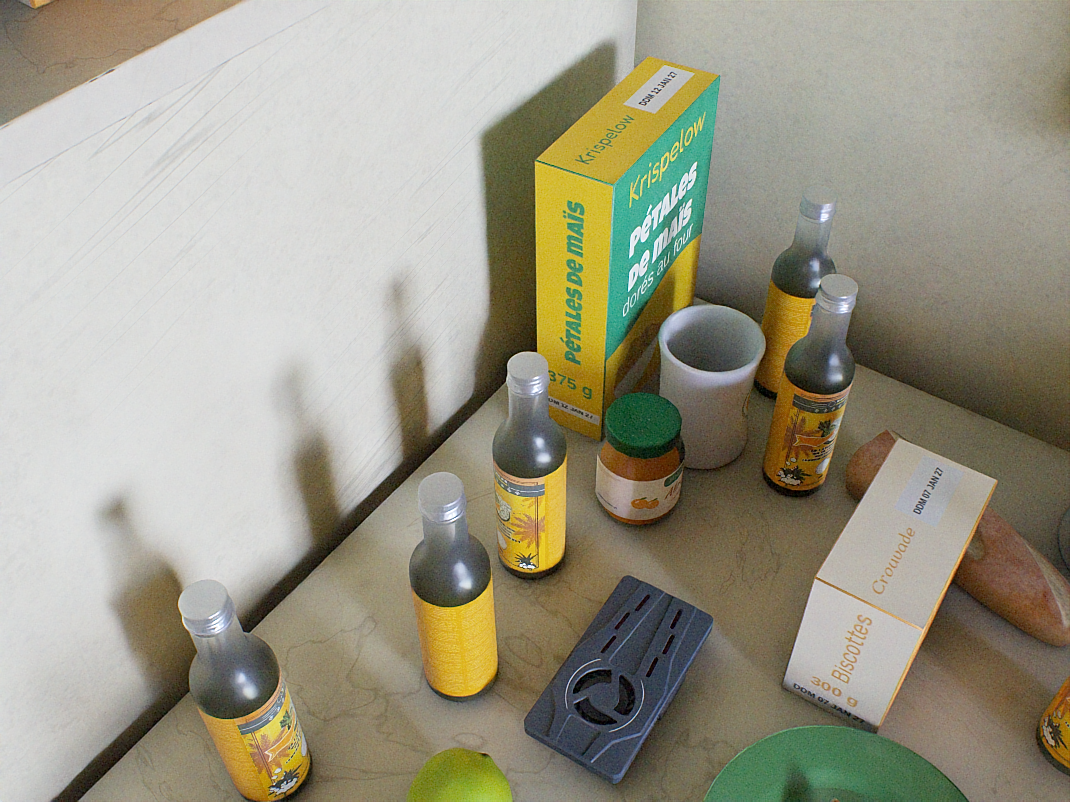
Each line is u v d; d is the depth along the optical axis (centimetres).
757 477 93.8
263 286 70.9
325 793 73.9
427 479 65.8
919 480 75.0
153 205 60.3
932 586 68.7
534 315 106.0
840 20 86.9
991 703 78.0
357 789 74.1
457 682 76.4
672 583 86.0
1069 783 73.5
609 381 92.4
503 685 79.7
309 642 82.5
